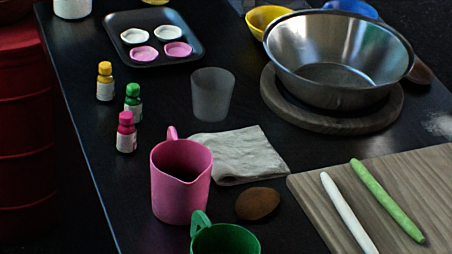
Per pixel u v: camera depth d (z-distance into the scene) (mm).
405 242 1281
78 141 1459
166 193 1268
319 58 1693
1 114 2042
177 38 1712
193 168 1338
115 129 1487
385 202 1331
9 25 1996
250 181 1400
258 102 1582
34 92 2038
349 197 1356
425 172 1420
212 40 1745
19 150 2137
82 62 1648
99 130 1481
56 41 1702
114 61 1658
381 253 1259
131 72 1632
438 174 1418
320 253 1280
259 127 1509
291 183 1378
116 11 1813
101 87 1527
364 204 1345
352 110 1527
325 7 1808
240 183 1394
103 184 1370
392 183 1391
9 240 2352
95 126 1489
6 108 2034
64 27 1747
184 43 1694
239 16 1827
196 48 1698
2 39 1944
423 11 3646
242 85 1623
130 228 1294
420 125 1562
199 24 1793
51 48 1680
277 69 1545
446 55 3365
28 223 2327
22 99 2027
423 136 1535
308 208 1333
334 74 1674
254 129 1504
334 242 1272
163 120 1518
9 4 1923
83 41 1709
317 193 1359
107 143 1454
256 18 1774
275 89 1587
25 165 2179
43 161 2210
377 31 1651
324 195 1356
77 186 1755
